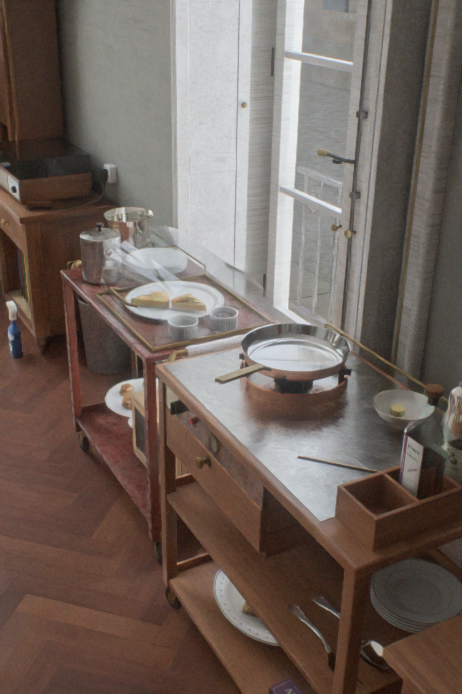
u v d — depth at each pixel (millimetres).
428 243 1988
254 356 2042
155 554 2648
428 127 1913
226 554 2043
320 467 1707
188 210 3083
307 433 1826
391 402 1917
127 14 3369
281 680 2075
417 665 1329
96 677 2242
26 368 3858
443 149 1890
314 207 2965
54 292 3894
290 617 1855
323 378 1929
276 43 2959
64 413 3495
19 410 3512
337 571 1994
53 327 3958
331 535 1514
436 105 1876
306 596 1916
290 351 2070
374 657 1752
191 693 2199
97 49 3743
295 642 1789
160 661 2295
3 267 4311
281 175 3129
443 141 1880
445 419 1750
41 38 4067
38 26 4038
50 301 3903
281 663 2124
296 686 2029
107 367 3794
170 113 3193
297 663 1740
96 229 2787
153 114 3337
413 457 1506
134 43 3364
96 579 2587
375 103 1943
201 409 1917
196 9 2793
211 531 2123
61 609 2468
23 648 2329
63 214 3741
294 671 2101
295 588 1939
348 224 2769
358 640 1534
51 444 3278
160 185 3417
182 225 3097
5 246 4291
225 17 2850
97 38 3717
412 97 1959
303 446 1778
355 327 2199
